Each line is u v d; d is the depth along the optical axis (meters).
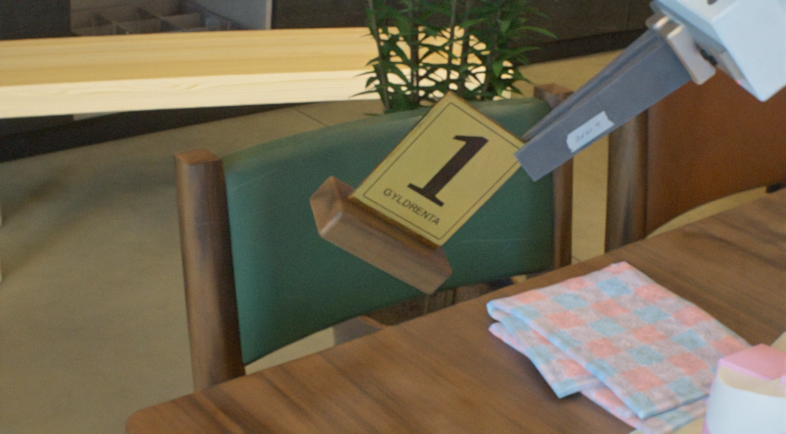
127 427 0.665
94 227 2.582
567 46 4.192
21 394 1.931
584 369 0.745
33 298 2.251
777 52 0.505
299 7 3.253
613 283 0.849
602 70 0.573
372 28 1.612
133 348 2.111
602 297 0.833
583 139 0.566
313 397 0.712
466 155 0.567
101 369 2.033
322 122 3.355
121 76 2.226
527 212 0.998
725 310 0.861
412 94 1.571
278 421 0.685
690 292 0.886
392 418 0.698
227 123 3.290
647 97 0.558
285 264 0.851
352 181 0.885
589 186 3.045
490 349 0.784
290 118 3.368
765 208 1.061
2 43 2.396
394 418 0.698
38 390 1.948
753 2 0.495
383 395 0.721
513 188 0.985
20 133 2.898
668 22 0.559
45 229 2.551
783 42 0.503
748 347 0.777
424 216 0.584
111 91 2.206
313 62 2.399
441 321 0.816
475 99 1.555
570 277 0.896
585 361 0.747
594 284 0.848
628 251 0.949
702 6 0.515
